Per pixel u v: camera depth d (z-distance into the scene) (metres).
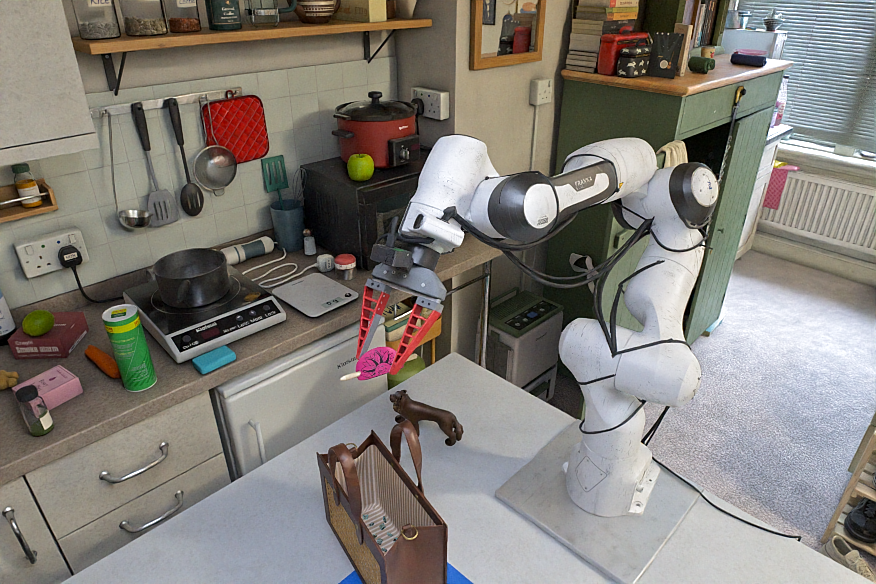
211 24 1.398
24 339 1.287
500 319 2.242
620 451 1.082
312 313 1.468
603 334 1.030
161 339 1.322
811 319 3.210
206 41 1.322
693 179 1.012
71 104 1.100
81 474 1.156
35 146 1.082
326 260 1.693
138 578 1.033
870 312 3.280
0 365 1.290
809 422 2.460
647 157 1.037
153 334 1.367
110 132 1.402
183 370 1.283
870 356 2.893
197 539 1.110
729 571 1.054
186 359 1.296
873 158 3.401
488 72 1.922
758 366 2.819
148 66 1.450
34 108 1.059
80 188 1.429
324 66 1.797
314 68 1.775
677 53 1.956
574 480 1.182
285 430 1.484
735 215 2.693
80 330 1.382
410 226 0.847
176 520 1.148
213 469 1.394
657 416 2.498
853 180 3.425
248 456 1.426
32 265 1.377
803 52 3.445
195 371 1.280
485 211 0.869
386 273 0.886
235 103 1.623
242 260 1.744
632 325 2.167
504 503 1.195
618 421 1.057
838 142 3.471
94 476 1.178
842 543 1.836
